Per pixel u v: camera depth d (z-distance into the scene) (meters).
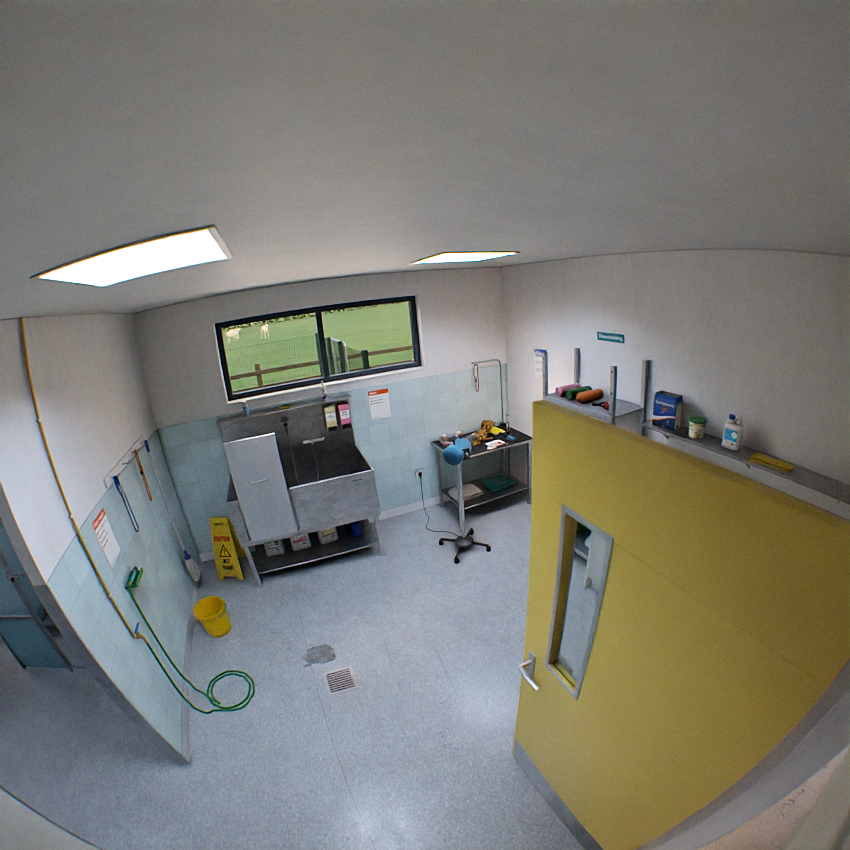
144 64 0.186
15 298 0.760
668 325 2.418
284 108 0.373
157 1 0.112
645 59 0.264
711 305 2.057
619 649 0.813
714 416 2.197
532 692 1.305
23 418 1.096
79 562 1.330
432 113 0.452
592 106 0.412
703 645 0.564
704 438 2.202
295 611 2.936
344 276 3.528
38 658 1.635
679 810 0.506
